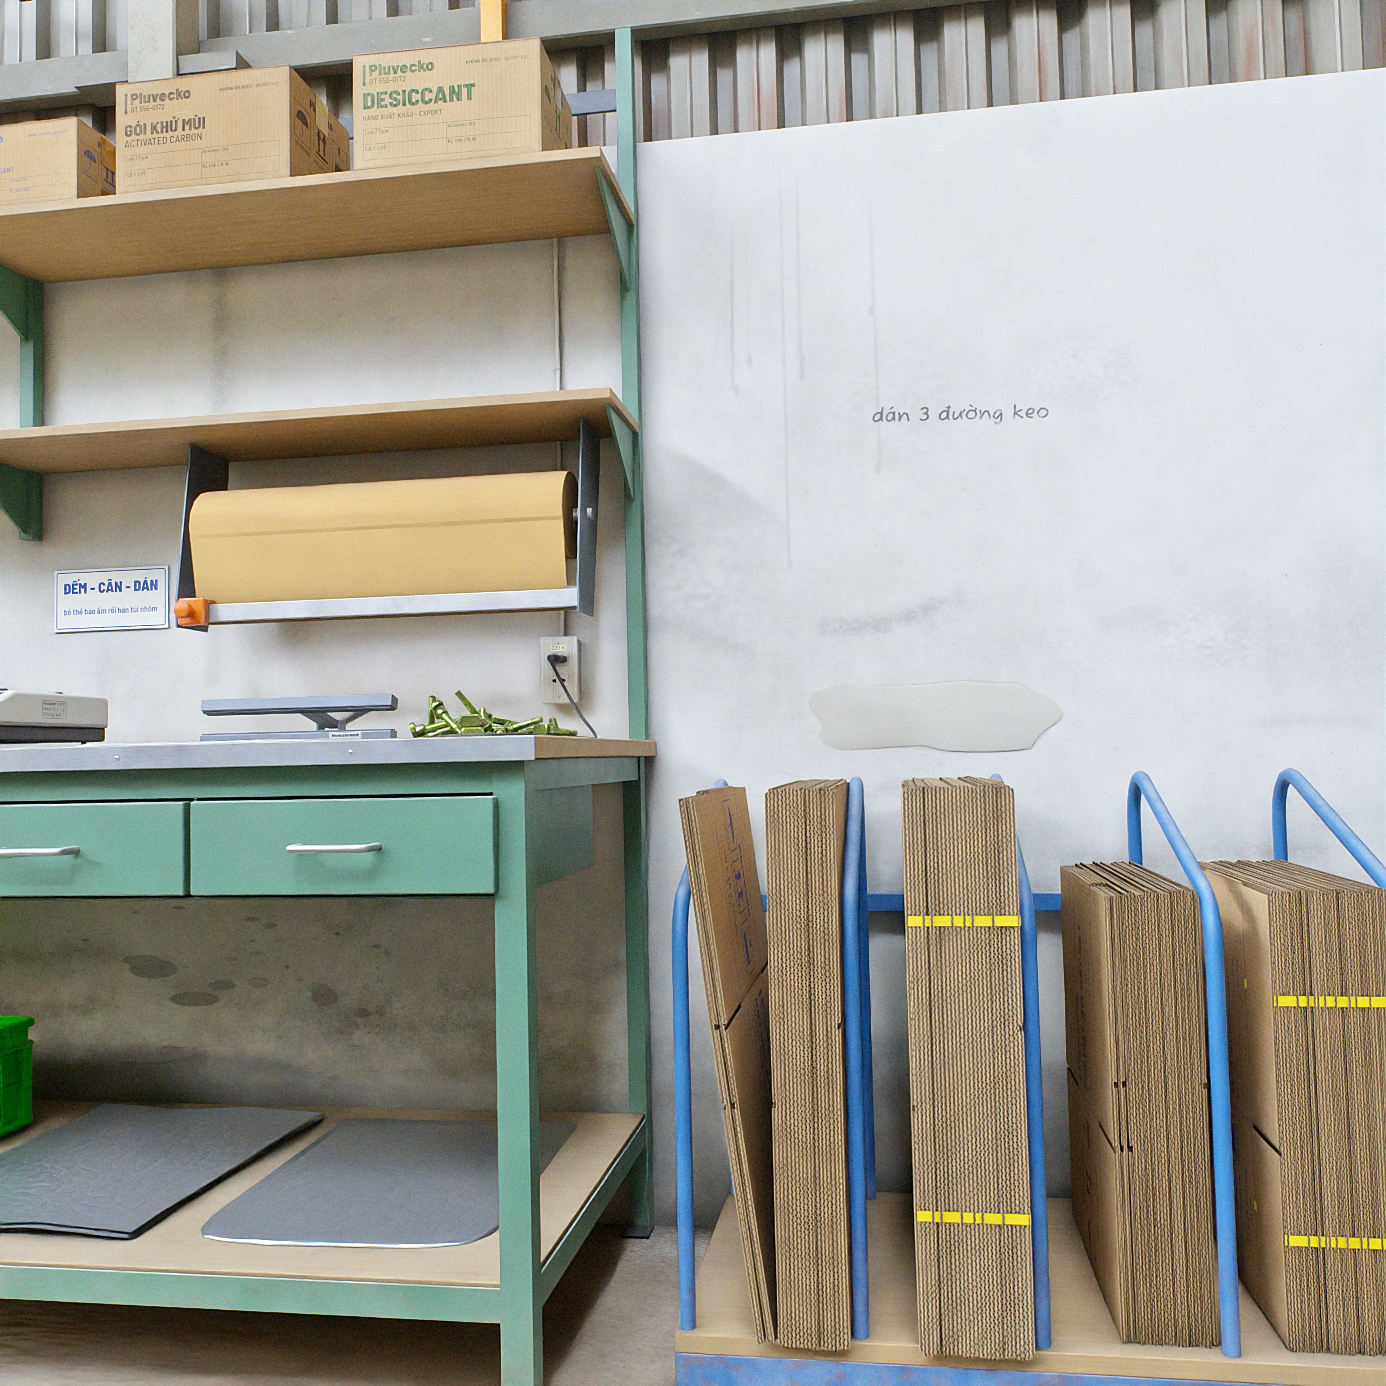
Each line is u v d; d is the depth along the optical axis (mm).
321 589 2193
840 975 1638
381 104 2098
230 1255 1612
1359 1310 1543
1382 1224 1543
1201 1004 1590
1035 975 1603
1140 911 1608
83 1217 1714
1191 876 1651
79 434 2201
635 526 2263
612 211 2160
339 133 2322
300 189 2122
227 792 1588
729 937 1759
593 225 2291
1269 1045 1590
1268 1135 1608
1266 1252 1634
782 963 1623
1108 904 1609
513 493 2129
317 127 2232
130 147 2172
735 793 2057
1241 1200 1747
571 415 2150
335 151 2303
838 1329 1590
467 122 2077
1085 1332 1618
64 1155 1990
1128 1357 1553
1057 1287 1755
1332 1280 1549
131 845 1584
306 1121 2182
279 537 2192
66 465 2422
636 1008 2231
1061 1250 1884
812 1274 1594
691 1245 1657
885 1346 1599
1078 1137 1917
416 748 1523
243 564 2209
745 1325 1660
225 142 2144
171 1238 1675
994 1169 1567
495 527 2131
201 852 1568
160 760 1576
